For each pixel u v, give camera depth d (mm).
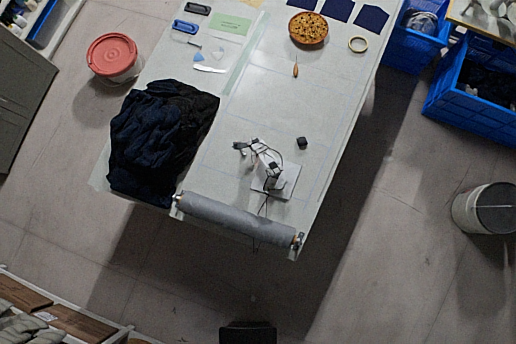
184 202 1845
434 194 2786
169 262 2739
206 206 1842
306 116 2055
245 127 2050
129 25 2998
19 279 2608
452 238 2740
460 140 2840
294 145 2034
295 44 2112
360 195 2792
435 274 2705
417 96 2890
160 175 1962
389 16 2132
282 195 1988
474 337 2631
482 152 2825
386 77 2913
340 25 2126
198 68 2090
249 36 2119
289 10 2142
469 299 2674
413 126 2858
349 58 2098
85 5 3033
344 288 2701
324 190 2000
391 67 2924
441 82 2654
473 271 2703
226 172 2018
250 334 2370
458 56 2434
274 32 2123
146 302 2699
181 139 1955
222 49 2111
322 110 2058
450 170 2809
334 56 2100
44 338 1696
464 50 2348
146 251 2751
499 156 2820
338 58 2098
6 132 2610
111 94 2918
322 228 2762
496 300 2668
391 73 2917
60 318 2325
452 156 2824
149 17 3005
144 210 2792
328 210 2780
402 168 2815
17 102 2598
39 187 2823
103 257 2747
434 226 2754
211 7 2150
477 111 2488
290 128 2047
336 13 2134
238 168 2020
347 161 2827
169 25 2138
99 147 2861
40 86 2779
